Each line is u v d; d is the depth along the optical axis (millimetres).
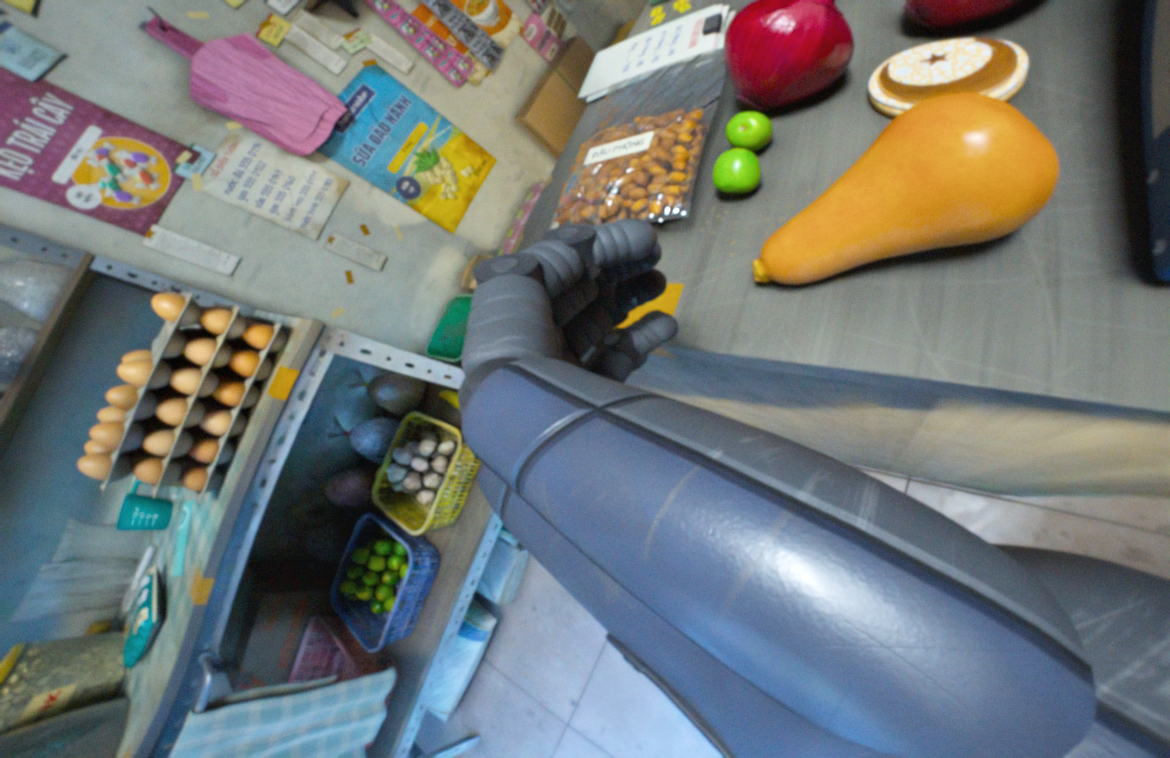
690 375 305
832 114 217
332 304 1047
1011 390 129
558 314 109
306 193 940
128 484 748
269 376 535
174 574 501
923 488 670
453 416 1022
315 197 958
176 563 510
